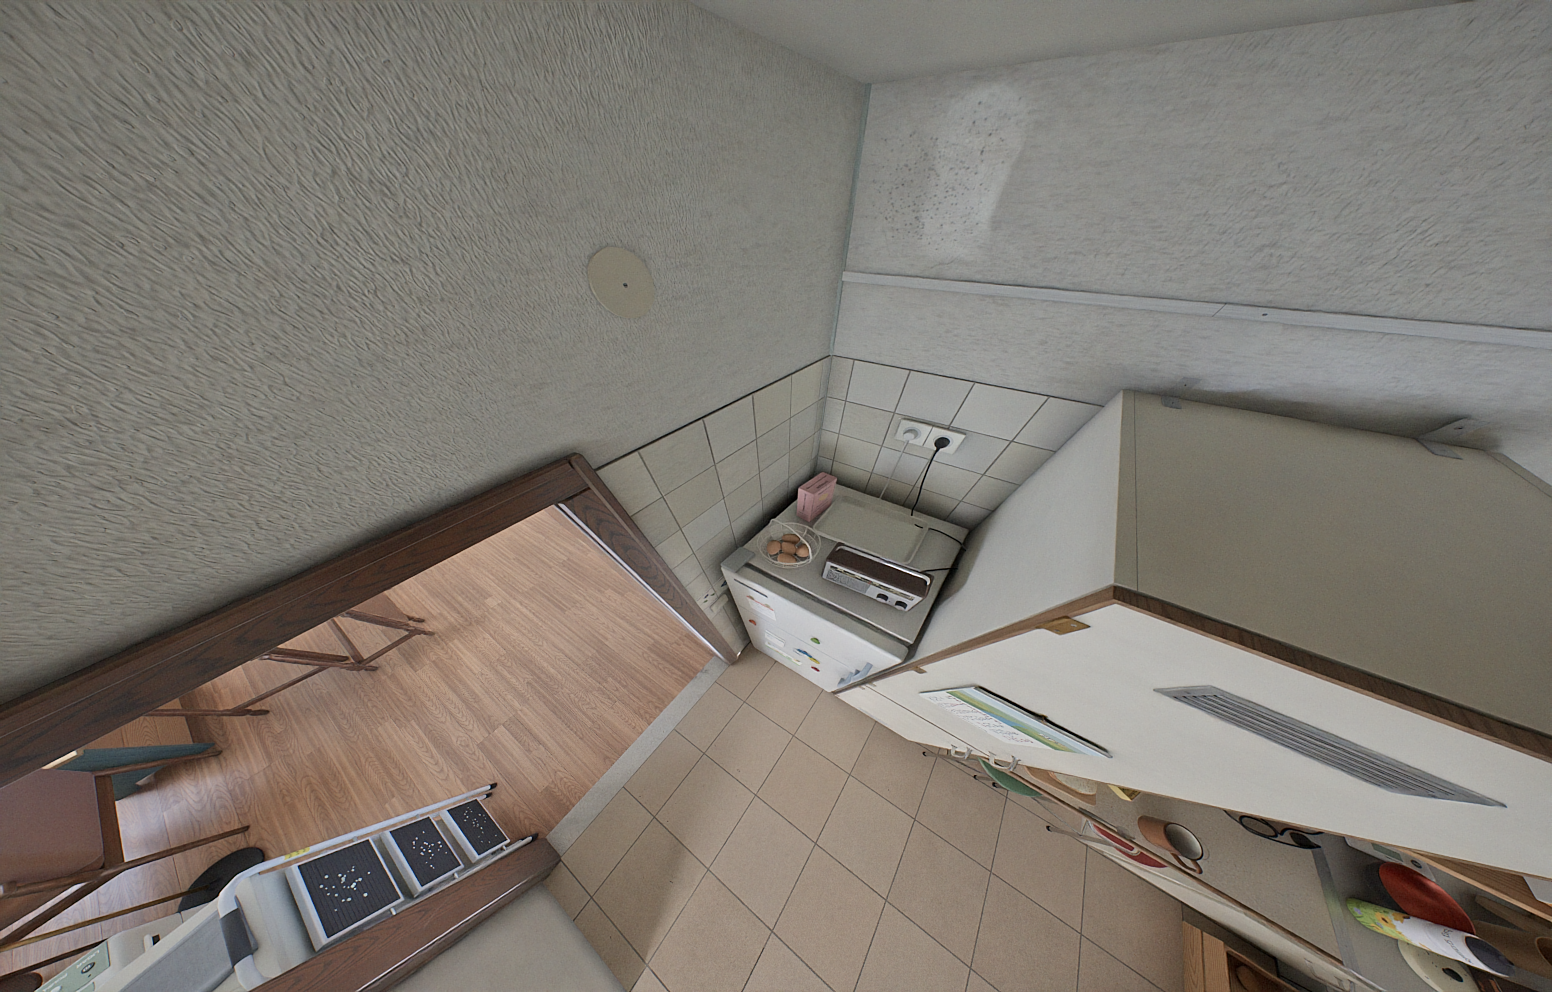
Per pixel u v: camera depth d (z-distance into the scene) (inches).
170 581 9.91
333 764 66.05
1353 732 10.56
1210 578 11.92
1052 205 19.83
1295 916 33.06
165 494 9.07
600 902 53.13
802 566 37.51
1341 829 14.84
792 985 47.55
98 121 6.37
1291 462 17.39
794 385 32.05
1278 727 11.90
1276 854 36.23
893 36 14.25
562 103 10.85
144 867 55.72
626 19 10.95
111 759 58.34
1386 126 13.77
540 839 57.75
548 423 16.06
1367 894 34.14
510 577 99.31
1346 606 11.11
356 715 72.39
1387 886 34.35
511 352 13.39
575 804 61.80
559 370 15.16
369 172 8.85
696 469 27.01
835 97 18.70
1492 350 16.28
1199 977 46.79
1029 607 16.25
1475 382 17.17
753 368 26.14
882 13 12.55
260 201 7.95
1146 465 17.13
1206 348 21.04
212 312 8.22
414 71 8.58
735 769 65.73
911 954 49.56
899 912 52.51
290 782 63.97
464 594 94.92
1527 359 16.00
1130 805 39.15
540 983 41.68
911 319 28.44
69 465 7.88
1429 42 12.37
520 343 13.47
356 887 38.92
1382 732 10.02
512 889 46.53
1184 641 11.25
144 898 53.24
